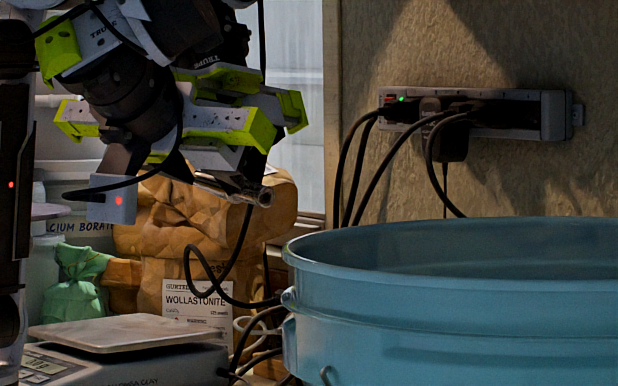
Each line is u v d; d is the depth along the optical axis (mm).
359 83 2066
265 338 2210
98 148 2402
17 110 1637
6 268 1659
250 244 2141
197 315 2163
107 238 2414
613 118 1702
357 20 2062
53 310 2256
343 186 2108
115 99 1256
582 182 1745
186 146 1302
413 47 1971
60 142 2387
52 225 2393
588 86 1729
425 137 1835
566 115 1742
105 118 1283
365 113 2060
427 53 1950
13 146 1640
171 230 2179
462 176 1910
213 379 1940
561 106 1738
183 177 1395
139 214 2383
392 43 2005
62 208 2187
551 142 1781
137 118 1269
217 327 2153
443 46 1924
